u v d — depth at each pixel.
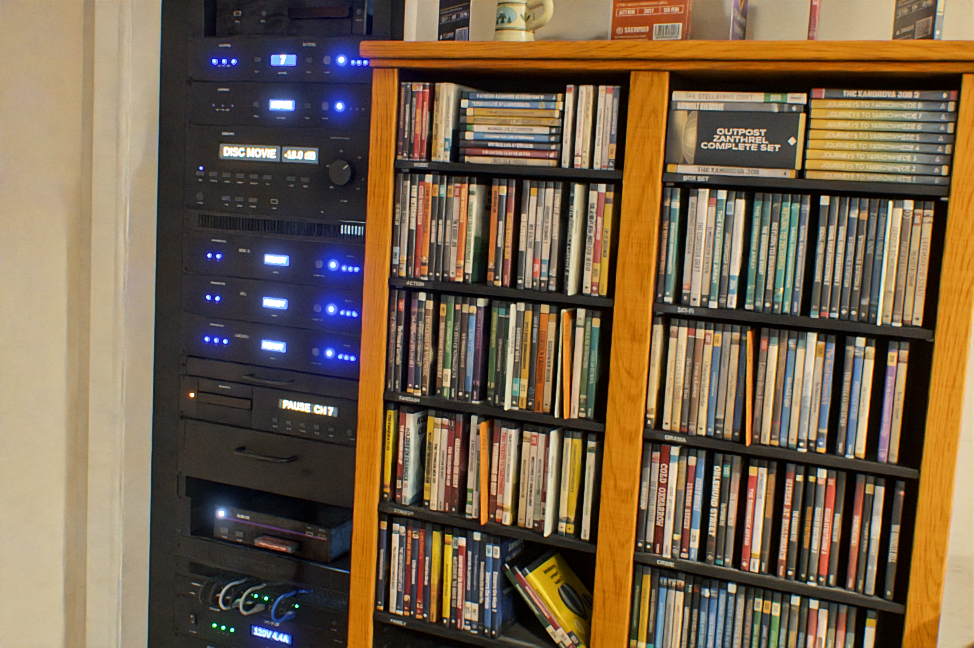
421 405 1.879
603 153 1.675
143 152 2.343
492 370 1.786
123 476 2.388
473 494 1.817
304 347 2.261
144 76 2.323
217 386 2.362
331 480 2.259
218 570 2.407
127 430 2.384
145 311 2.397
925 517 1.514
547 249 1.725
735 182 1.587
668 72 1.613
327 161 2.202
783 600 1.621
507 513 1.793
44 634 2.404
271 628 2.356
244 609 2.343
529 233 1.737
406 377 1.876
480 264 1.818
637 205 1.646
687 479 1.668
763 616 1.636
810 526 1.597
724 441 1.626
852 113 1.521
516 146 1.733
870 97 1.511
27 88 2.215
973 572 1.691
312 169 2.218
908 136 1.497
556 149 1.706
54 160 2.296
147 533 2.476
